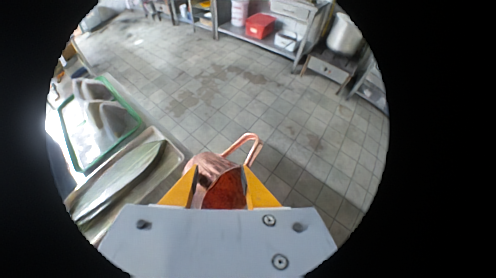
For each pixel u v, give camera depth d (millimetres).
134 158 441
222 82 1858
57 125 582
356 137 1355
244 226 80
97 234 355
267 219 83
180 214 87
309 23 1354
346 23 1165
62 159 487
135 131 540
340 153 1280
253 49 2235
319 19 1685
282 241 71
